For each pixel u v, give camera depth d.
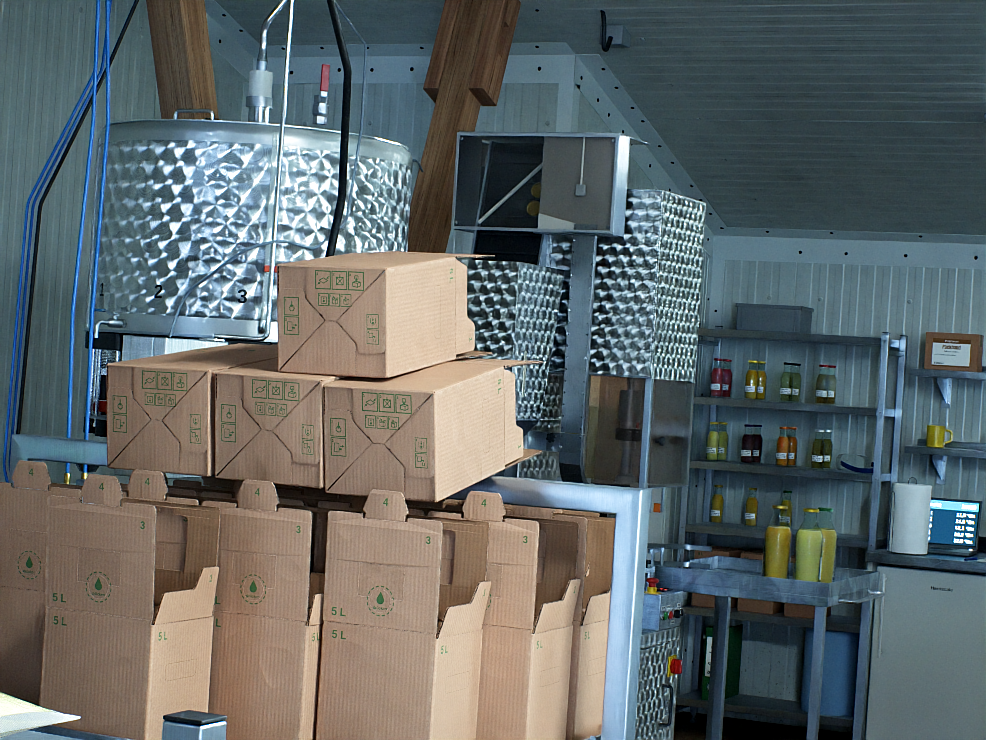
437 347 3.236
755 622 9.388
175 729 1.291
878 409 8.812
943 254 9.064
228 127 5.123
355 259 3.216
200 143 5.127
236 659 3.033
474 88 7.427
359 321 3.082
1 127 7.173
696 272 6.723
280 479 3.121
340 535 3.003
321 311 3.105
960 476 9.010
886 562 8.433
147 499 3.092
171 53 5.864
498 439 3.222
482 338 6.243
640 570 3.111
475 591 3.037
